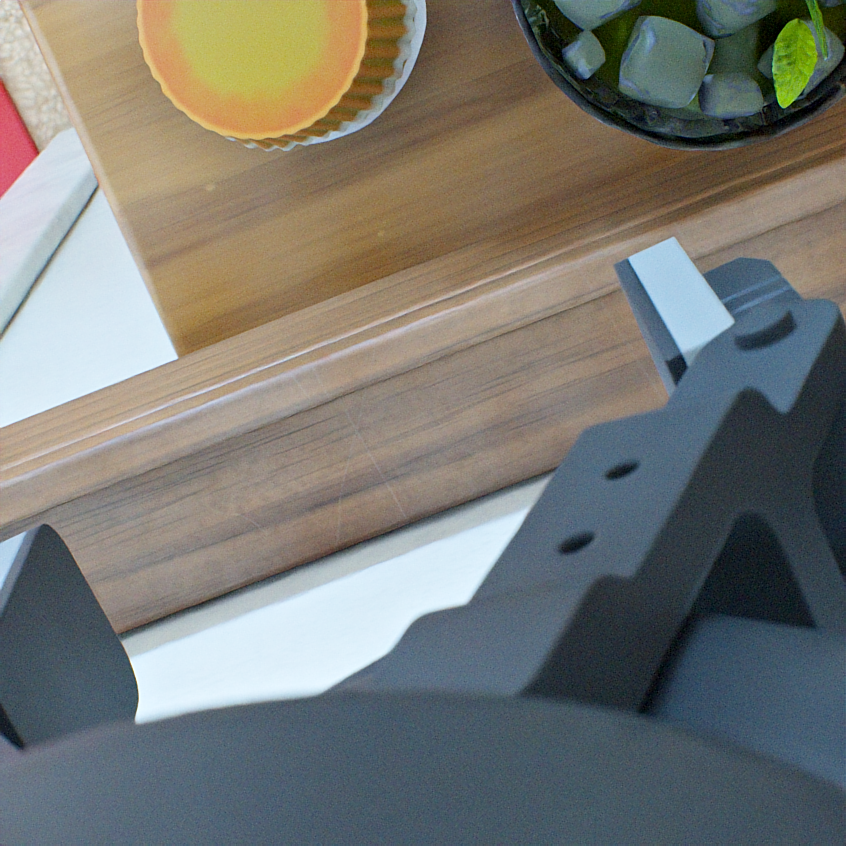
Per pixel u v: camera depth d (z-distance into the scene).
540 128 0.497
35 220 1.022
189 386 0.429
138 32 0.486
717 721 0.101
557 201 0.503
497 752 0.063
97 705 0.187
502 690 0.096
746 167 0.419
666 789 0.063
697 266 0.417
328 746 0.063
